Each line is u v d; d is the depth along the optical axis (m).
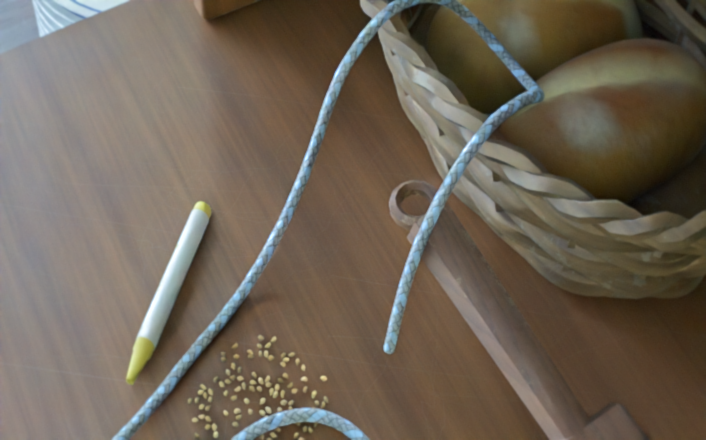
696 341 0.474
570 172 0.482
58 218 0.522
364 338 0.479
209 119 0.561
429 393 0.461
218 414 0.455
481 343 0.476
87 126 0.560
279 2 0.618
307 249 0.509
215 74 0.582
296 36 0.599
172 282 0.486
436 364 0.470
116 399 0.460
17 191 0.533
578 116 0.486
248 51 0.593
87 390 0.462
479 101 0.537
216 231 0.516
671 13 0.570
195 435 0.447
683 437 0.444
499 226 0.495
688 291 0.487
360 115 0.562
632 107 0.490
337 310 0.488
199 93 0.573
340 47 0.594
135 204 0.527
